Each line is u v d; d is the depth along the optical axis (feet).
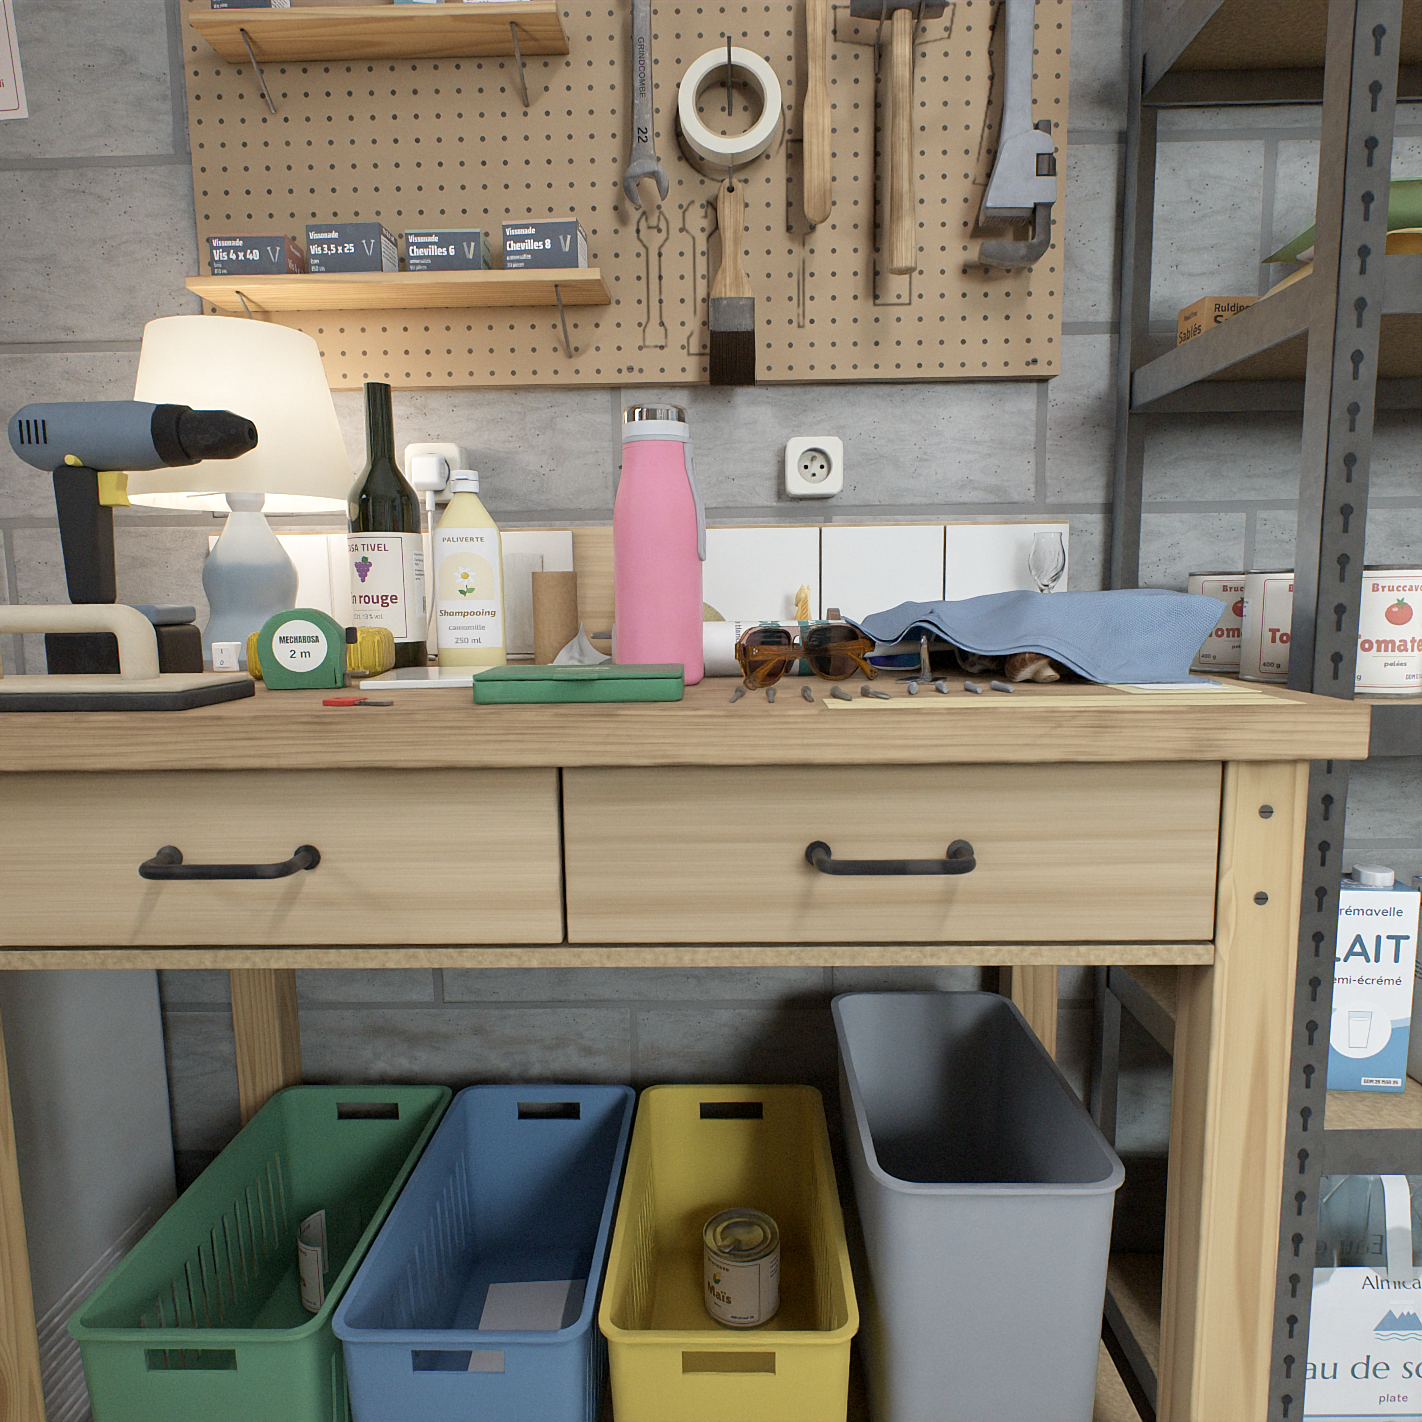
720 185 3.477
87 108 3.687
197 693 2.166
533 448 3.815
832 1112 4.138
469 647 3.206
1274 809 2.103
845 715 1.991
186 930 2.190
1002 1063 3.566
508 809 2.139
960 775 2.108
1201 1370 2.274
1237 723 1.976
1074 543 3.818
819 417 3.774
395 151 3.594
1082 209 3.661
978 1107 3.656
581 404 3.791
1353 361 2.375
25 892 2.187
